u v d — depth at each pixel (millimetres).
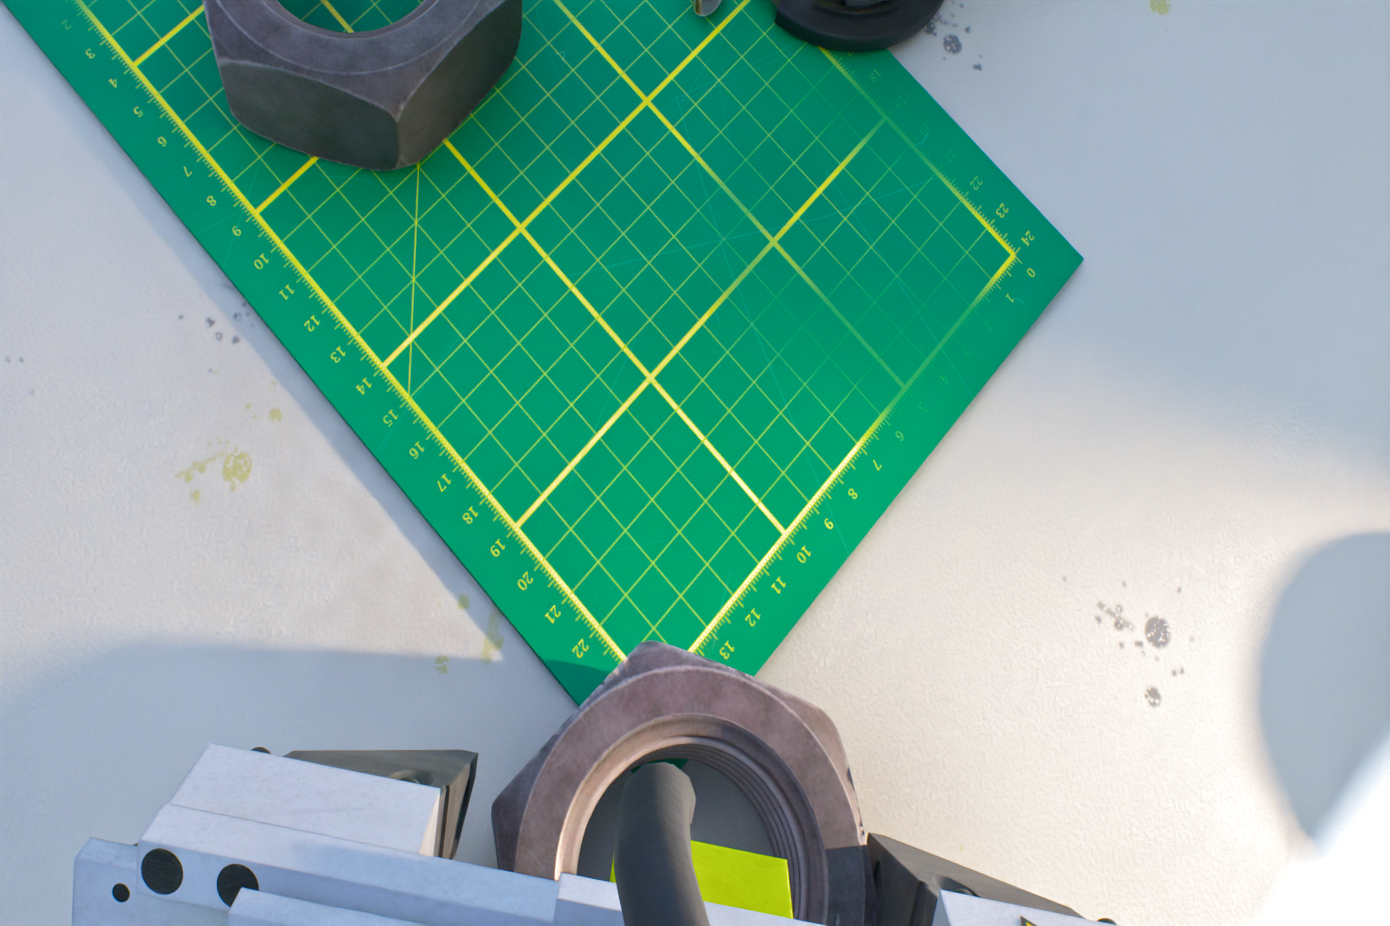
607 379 343
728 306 353
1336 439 369
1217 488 360
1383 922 332
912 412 351
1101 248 377
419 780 253
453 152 355
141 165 342
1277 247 385
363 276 342
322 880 201
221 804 214
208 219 340
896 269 363
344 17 362
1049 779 331
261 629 316
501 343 341
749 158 367
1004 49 392
